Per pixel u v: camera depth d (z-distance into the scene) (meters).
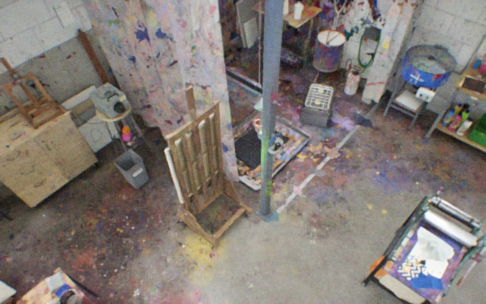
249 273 3.321
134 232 3.560
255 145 4.185
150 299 3.165
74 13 3.259
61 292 2.411
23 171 3.266
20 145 3.086
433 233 2.625
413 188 3.920
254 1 5.154
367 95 4.538
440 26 3.869
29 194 3.463
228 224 3.498
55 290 2.456
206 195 3.381
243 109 4.642
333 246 3.494
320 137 4.359
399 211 3.741
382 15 4.219
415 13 3.757
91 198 3.796
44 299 2.418
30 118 3.187
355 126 4.479
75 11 3.256
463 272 3.348
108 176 3.973
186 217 3.389
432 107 4.614
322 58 4.644
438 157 4.192
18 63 3.113
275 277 3.301
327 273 3.329
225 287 3.239
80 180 3.937
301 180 3.967
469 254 2.492
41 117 3.274
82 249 3.443
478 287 3.263
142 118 4.113
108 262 3.367
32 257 3.387
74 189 3.864
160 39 4.192
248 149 4.147
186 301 3.159
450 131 4.159
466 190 3.913
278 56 2.031
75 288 2.466
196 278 3.286
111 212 3.695
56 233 3.543
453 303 3.174
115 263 3.362
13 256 3.391
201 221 3.644
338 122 4.518
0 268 3.317
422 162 4.143
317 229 3.604
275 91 2.253
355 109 4.667
